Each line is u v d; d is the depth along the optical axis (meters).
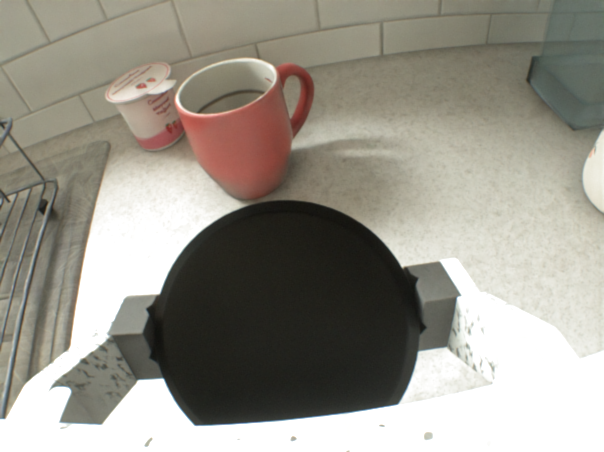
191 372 0.083
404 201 0.292
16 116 0.392
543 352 0.063
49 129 0.422
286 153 0.284
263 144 0.258
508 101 0.355
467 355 0.086
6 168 0.410
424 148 0.325
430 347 0.092
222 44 0.391
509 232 0.262
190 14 0.355
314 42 0.408
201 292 0.087
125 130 0.406
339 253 0.088
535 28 0.417
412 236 0.272
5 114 0.385
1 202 0.345
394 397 0.082
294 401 0.081
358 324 0.084
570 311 0.218
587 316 0.213
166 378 0.085
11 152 0.431
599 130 0.317
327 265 0.087
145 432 0.051
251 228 0.089
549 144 0.312
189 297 0.087
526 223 0.265
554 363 0.061
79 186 0.354
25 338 0.261
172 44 0.378
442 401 0.052
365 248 0.088
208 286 0.087
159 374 0.090
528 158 0.304
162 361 0.085
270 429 0.051
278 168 0.286
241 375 0.083
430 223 0.277
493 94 0.365
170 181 0.341
